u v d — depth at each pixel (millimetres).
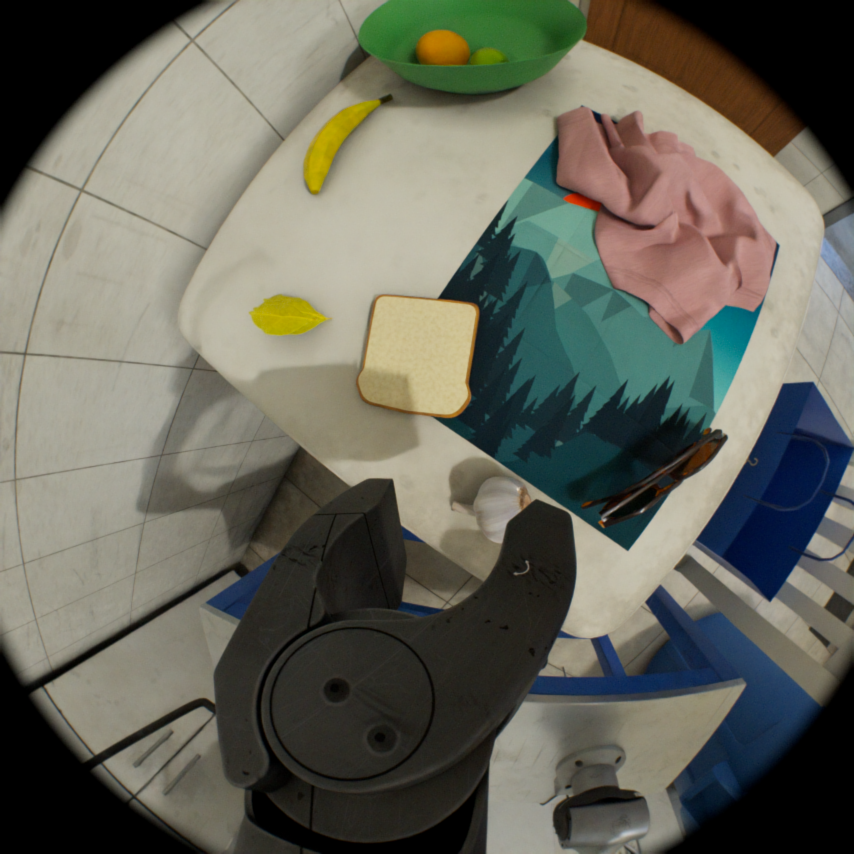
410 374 288
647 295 242
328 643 66
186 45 125
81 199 162
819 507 254
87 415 315
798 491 306
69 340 240
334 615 86
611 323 264
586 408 274
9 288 135
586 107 221
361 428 312
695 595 888
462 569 1036
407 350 287
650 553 270
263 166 318
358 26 236
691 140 220
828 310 682
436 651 64
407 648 65
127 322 312
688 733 254
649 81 217
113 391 344
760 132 443
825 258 651
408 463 306
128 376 359
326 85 299
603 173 219
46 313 193
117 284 267
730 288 214
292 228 313
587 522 280
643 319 257
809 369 737
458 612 73
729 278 211
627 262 251
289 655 62
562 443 280
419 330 284
